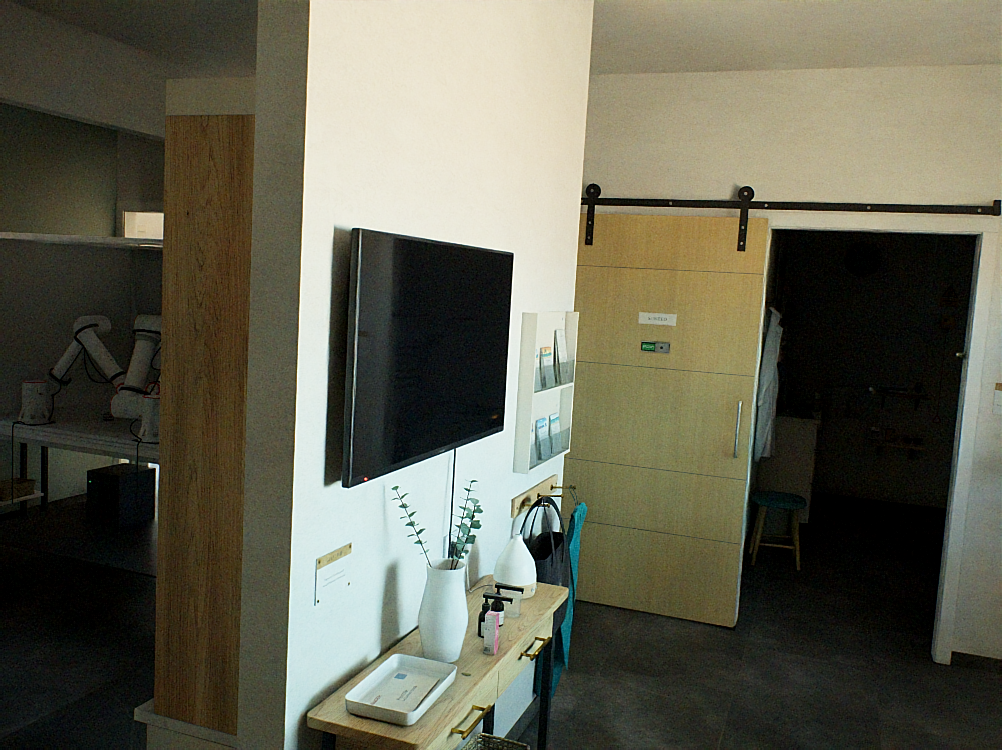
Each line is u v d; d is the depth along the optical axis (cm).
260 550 188.4
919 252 752.0
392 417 209.7
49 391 465.1
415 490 240.0
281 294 182.0
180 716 212.1
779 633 470.5
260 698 191.3
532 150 303.3
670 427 475.9
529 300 314.3
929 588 561.4
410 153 219.9
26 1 406.3
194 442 204.7
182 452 206.1
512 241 292.9
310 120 178.4
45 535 490.4
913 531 703.4
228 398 200.5
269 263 182.4
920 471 764.3
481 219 266.4
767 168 455.1
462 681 214.7
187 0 390.6
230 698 206.5
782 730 364.1
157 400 427.6
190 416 204.5
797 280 787.3
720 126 461.5
